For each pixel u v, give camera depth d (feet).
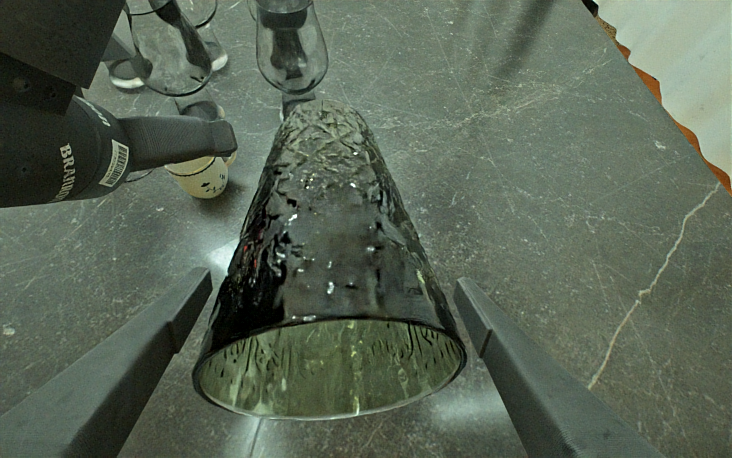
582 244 1.441
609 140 1.726
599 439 0.185
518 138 1.696
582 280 1.365
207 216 1.396
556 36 2.103
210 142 0.678
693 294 1.366
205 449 1.036
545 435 0.202
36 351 1.131
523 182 1.572
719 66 1.597
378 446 1.066
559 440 0.190
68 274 1.254
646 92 1.912
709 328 1.305
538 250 1.415
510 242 1.425
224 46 1.878
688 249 1.461
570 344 1.246
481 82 1.869
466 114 1.750
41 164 0.396
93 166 0.492
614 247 1.443
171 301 0.267
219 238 1.355
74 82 0.381
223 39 1.904
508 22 2.140
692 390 1.198
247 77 1.778
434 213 1.467
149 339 0.228
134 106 1.642
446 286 1.320
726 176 5.273
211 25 1.954
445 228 1.437
